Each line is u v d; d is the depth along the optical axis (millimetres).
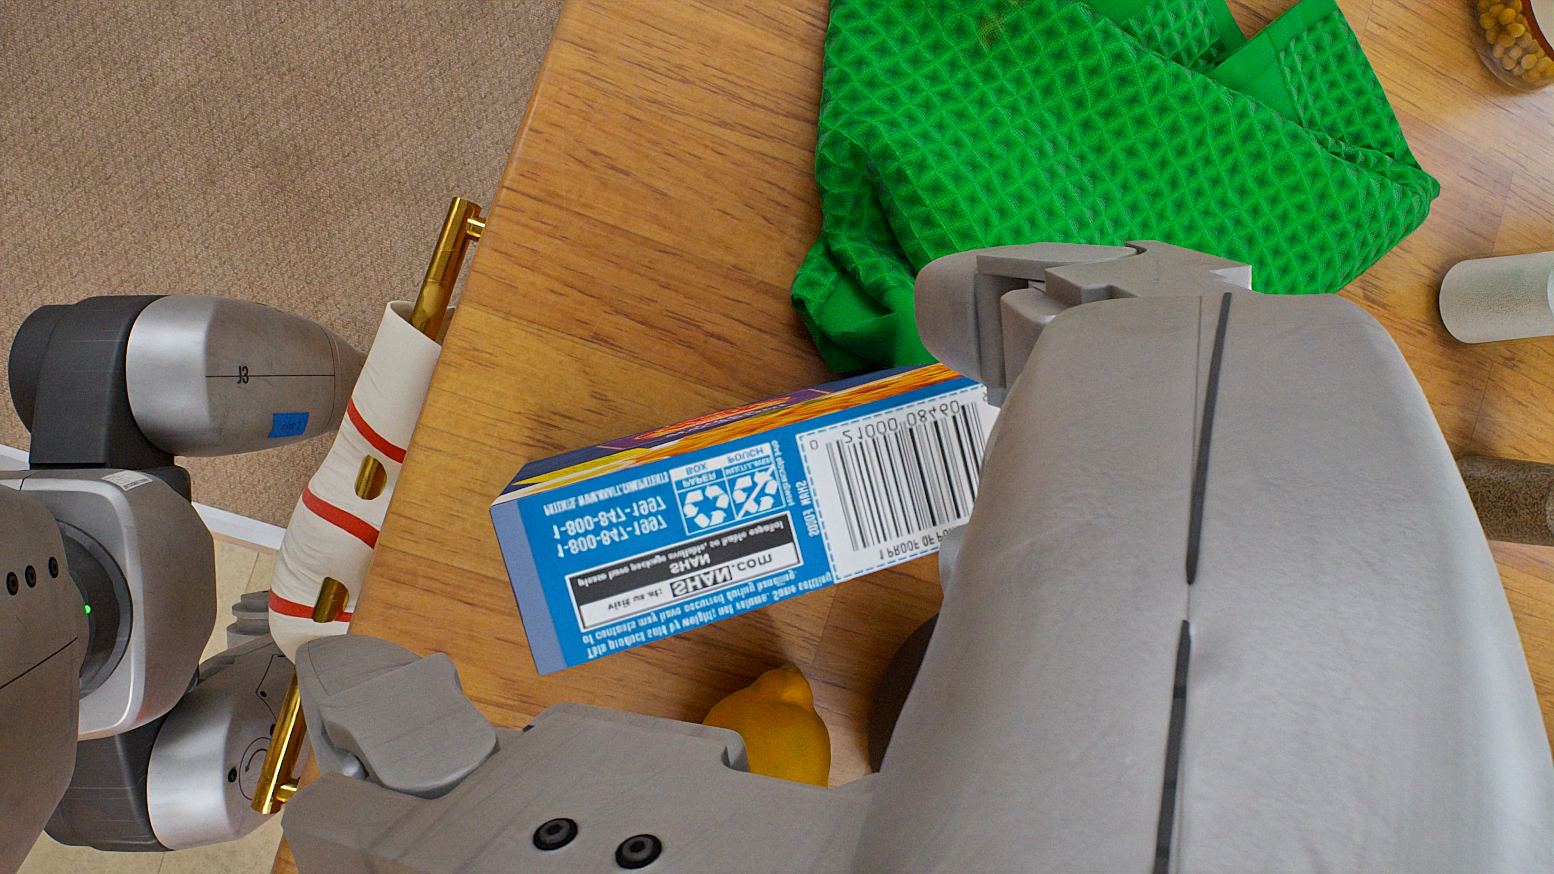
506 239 311
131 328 490
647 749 84
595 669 324
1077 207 321
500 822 76
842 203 316
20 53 1063
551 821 75
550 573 192
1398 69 390
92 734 440
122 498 440
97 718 439
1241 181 339
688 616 199
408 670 103
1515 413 412
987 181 309
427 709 95
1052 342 87
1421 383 399
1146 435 66
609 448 277
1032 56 315
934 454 210
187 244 1117
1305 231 344
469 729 90
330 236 1154
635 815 75
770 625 337
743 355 331
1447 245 399
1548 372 416
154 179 1105
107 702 440
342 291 1160
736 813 74
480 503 313
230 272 1129
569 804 78
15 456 1080
